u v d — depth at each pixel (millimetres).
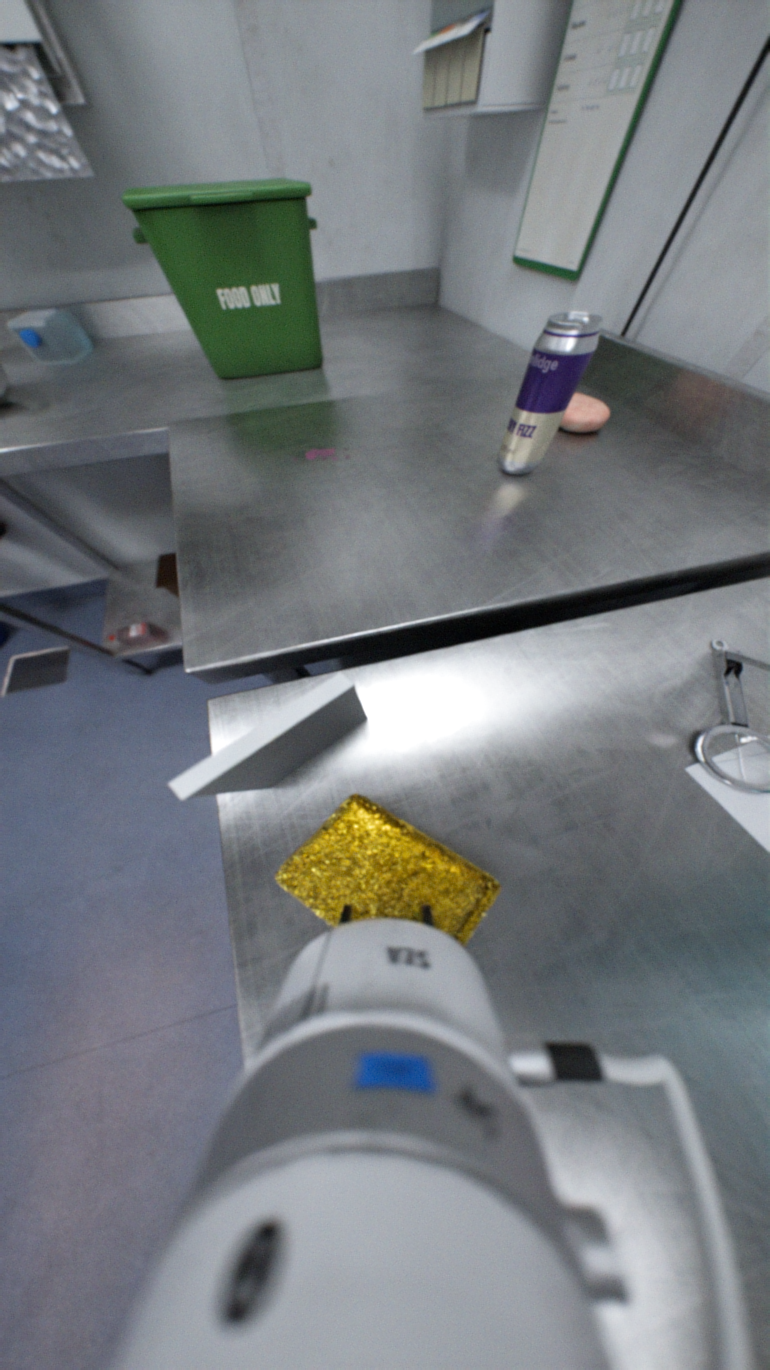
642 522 317
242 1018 163
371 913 169
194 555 312
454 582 282
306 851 186
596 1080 84
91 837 969
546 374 274
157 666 1286
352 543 314
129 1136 672
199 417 499
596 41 373
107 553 1282
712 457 375
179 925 852
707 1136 140
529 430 317
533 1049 88
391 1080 61
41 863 937
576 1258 51
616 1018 159
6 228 585
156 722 1159
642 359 410
